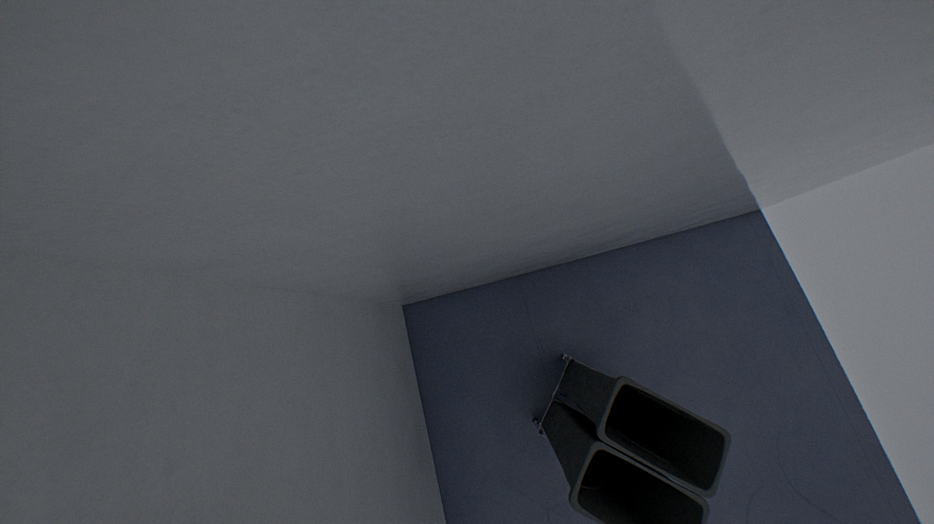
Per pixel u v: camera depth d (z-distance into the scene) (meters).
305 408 0.785
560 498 1.769
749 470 1.747
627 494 1.364
